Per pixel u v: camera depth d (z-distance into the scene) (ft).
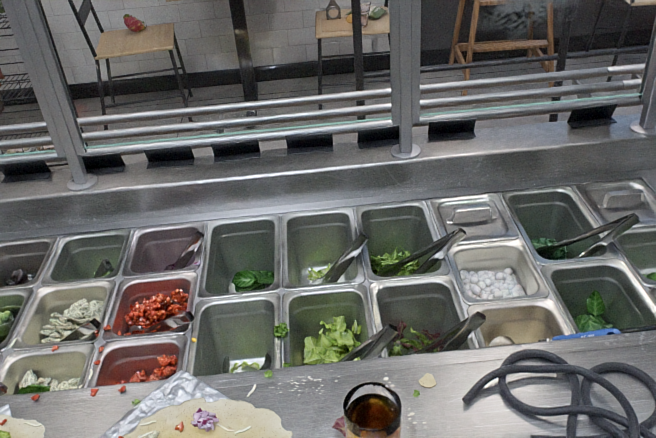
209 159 4.896
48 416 2.994
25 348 3.765
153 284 4.224
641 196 4.518
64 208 4.695
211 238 4.544
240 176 4.658
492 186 4.802
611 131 4.790
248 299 3.980
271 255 4.831
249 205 4.785
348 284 4.020
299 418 2.880
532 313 3.791
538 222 4.844
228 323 4.056
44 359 3.748
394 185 4.768
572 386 2.874
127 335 3.798
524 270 4.123
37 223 4.754
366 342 3.511
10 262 4.740
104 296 4.242
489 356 3.098
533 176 4.803
